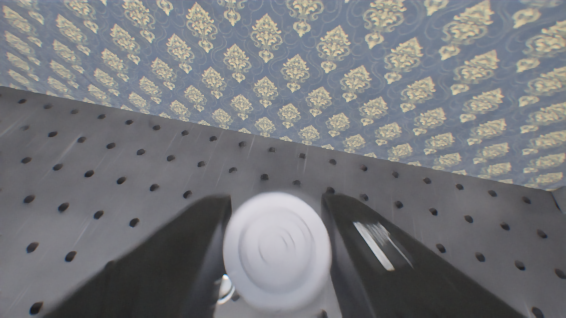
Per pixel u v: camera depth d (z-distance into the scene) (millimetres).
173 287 55
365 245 69
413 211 317
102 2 237
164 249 68
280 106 312
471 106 254
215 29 237
